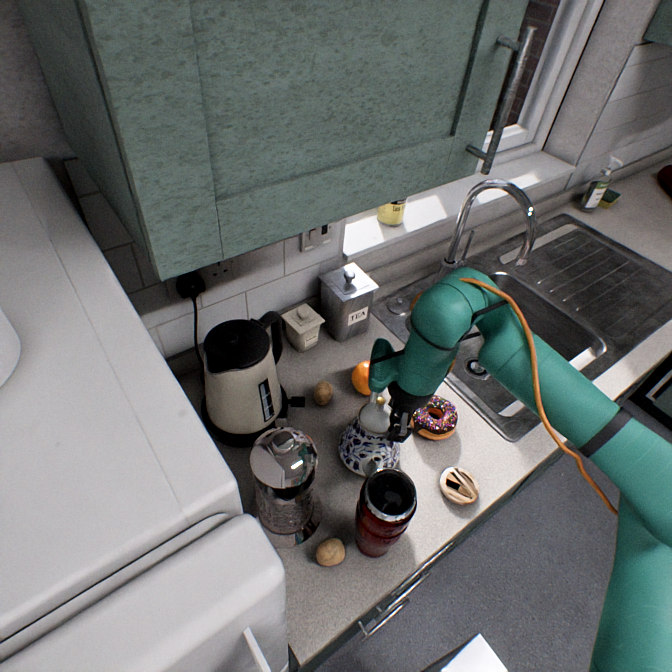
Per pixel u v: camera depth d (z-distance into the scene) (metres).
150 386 0.340
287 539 0.778
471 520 0.835
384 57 0.452
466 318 0.520
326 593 0.735
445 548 0.880
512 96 0.531
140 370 0.350
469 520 0.834
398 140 0.537
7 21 0.501
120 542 0.263
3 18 0.498
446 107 0.550
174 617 0.243
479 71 0.533
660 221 1.641
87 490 0.283
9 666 0.226
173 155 0.380
